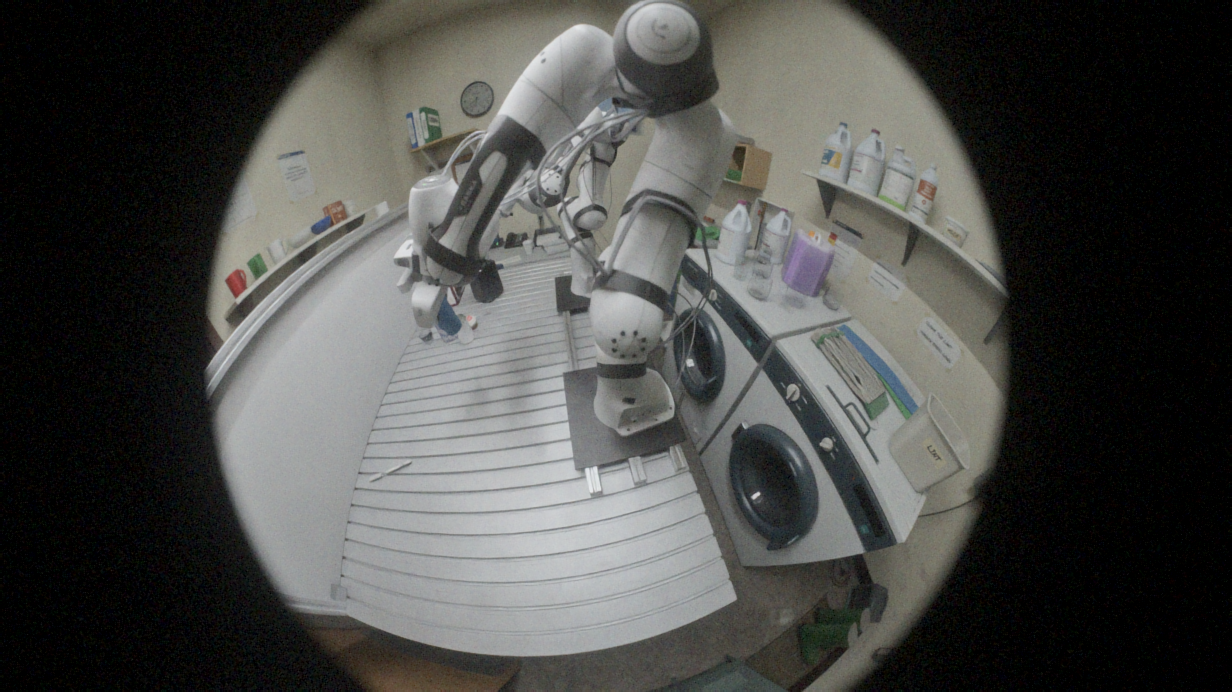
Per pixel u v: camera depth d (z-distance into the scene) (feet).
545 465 1.755
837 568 2.112
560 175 1.548
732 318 2.812
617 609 1.003
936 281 1.095
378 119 2.710
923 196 0.830
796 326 2.243
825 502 1.412
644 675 1.610
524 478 1.665
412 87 2.759
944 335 1.063
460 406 2.146
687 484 1.615
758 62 2.431
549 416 2.083
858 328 2.242
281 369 0.742
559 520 1.447
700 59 0.365
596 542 1.340
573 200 2.544
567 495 1.585
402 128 3.418
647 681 1.524
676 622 0.907
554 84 0.560
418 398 2.164
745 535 2.687
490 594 1.007
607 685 1.500
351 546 0.907
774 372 2.174
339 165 2.065
